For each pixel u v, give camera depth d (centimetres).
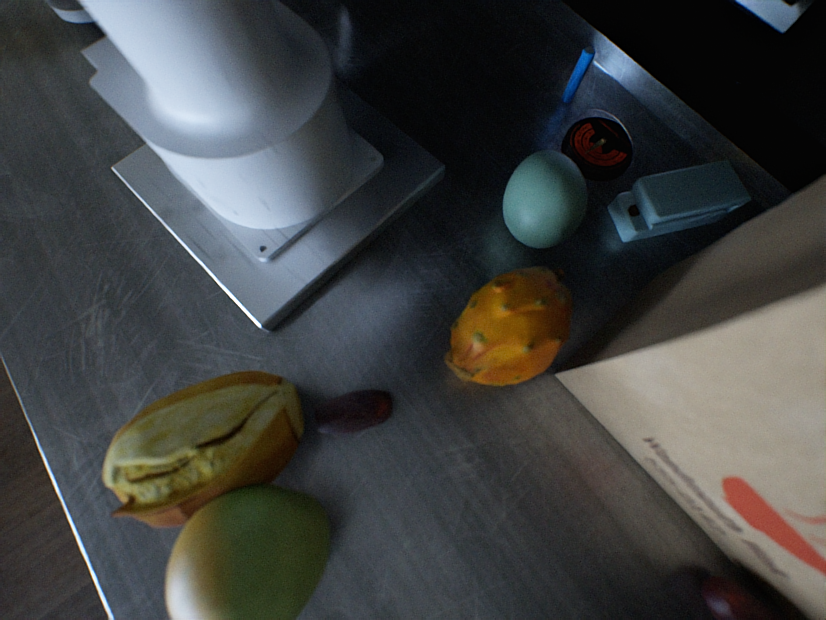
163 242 26.5
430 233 27.0
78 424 22.7
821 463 10.8
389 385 23.7
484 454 22.5
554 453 22.6
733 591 19.0
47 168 28.2
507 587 20.5
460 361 20.1
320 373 23.8
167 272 25.8
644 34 183.1
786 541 15.0
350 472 22.1
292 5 33.9
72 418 22.8
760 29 140.9
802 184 157.7
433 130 29.8
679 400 14.8
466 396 23.6
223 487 17.3
